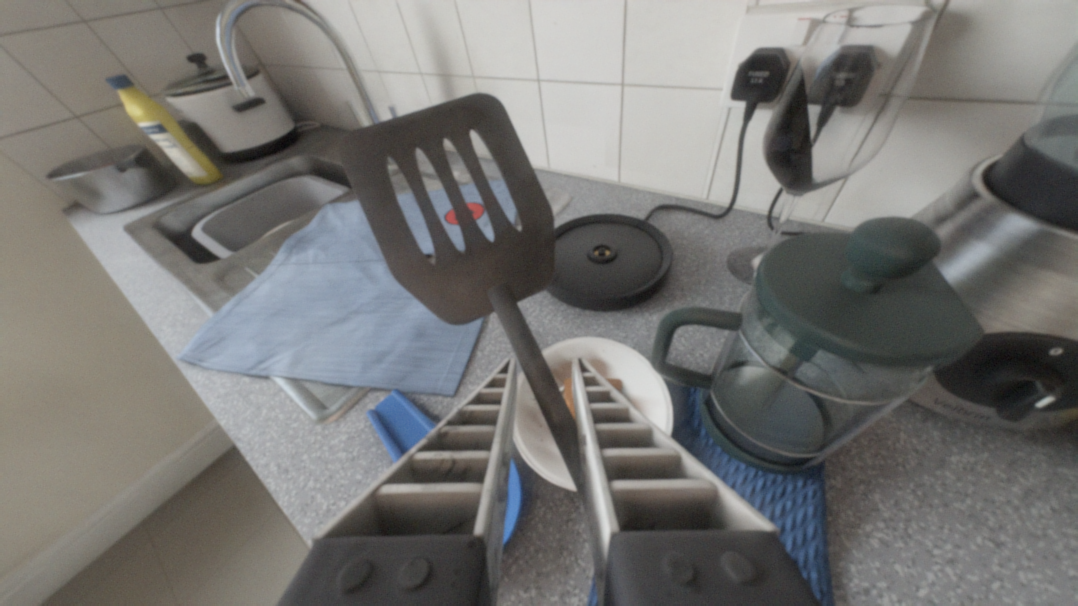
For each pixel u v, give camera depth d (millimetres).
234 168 907
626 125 531
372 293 478
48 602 1078
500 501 75
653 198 562
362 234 597
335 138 965
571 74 527
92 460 1065
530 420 313
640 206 551
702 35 407
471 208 612
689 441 288
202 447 1282
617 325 392
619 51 468
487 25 553
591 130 570
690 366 345
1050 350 211
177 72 929
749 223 487
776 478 258
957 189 245
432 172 733
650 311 400
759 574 52
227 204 838
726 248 458
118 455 1110
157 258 622
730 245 461
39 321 893
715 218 499
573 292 413
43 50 768
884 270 155
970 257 228
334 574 52
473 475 78
